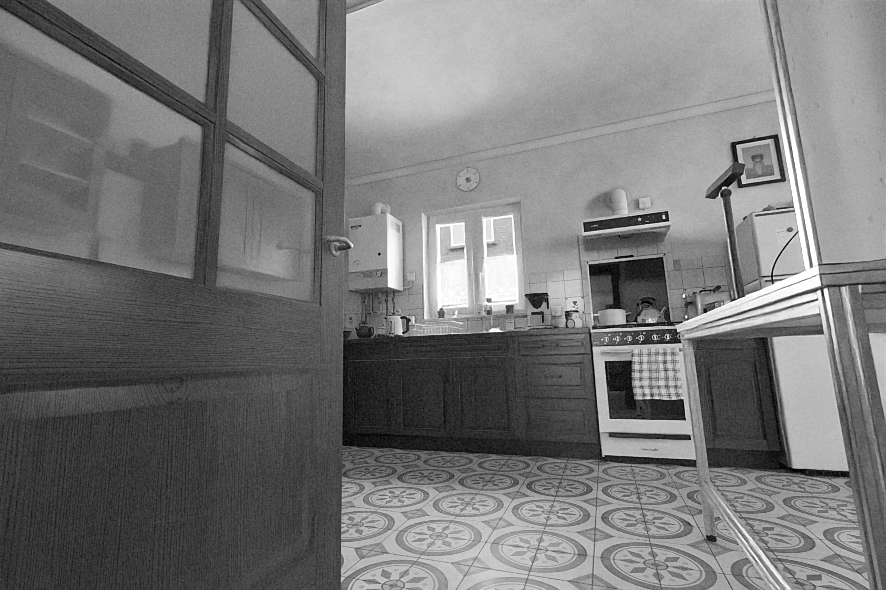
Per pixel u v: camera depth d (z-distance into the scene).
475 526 1.797
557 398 2.966
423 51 2.717
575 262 3.627
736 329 1.004
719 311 1.090
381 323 4.230
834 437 2.339
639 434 2.712
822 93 0.603
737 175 1.021
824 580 1.301
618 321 3.172
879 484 0.538
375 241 4.001
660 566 1.415
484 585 1.329
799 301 0.667
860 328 0.561
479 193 4.048
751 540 1.113
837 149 0.588
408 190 4.344
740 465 2.588
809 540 1.575
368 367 3.552
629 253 3.475
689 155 3.419
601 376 2.862
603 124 3.640
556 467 2.711
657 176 3.485
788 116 0.625
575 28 2.562
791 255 2.531
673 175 3.441
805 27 0.621
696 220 3.333
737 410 2.576
